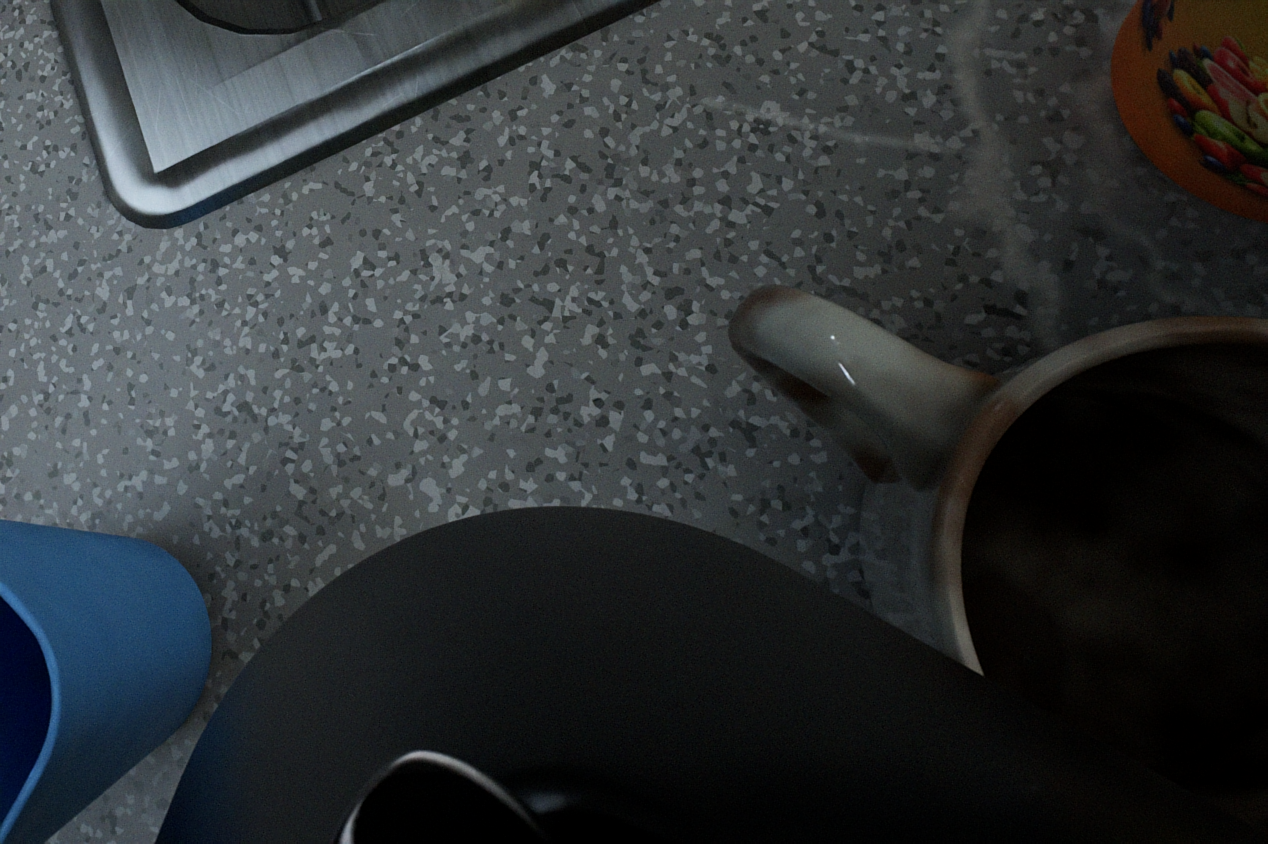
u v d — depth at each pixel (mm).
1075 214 243
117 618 226
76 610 213
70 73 349
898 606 188
